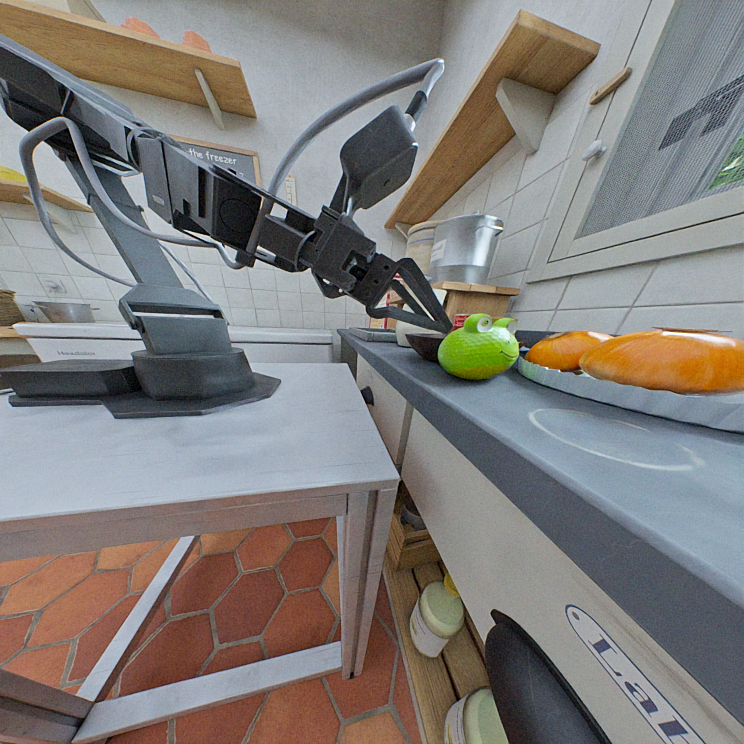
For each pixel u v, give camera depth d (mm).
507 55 472
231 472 161
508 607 129
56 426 212
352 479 160
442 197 1005
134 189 1083
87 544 140
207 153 1068
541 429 123
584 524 77
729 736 58
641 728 74
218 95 948
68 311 1059
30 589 567
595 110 455
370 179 145
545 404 165
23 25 743
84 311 1107
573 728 88
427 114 1164
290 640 499
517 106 541
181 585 591
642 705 73
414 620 411
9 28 753
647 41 381
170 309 277
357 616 304
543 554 107
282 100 1042
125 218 215
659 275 386
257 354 961
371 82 1071
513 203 675
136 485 145
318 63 1011
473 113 604
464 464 166
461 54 901
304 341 971
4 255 1099
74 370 257
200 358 263
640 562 63
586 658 90
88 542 139
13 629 496
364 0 954
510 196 686
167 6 869
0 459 163
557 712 92
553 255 546
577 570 92
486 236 573
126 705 347
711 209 323
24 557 135
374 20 985
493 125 636
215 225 161
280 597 575
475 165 797
